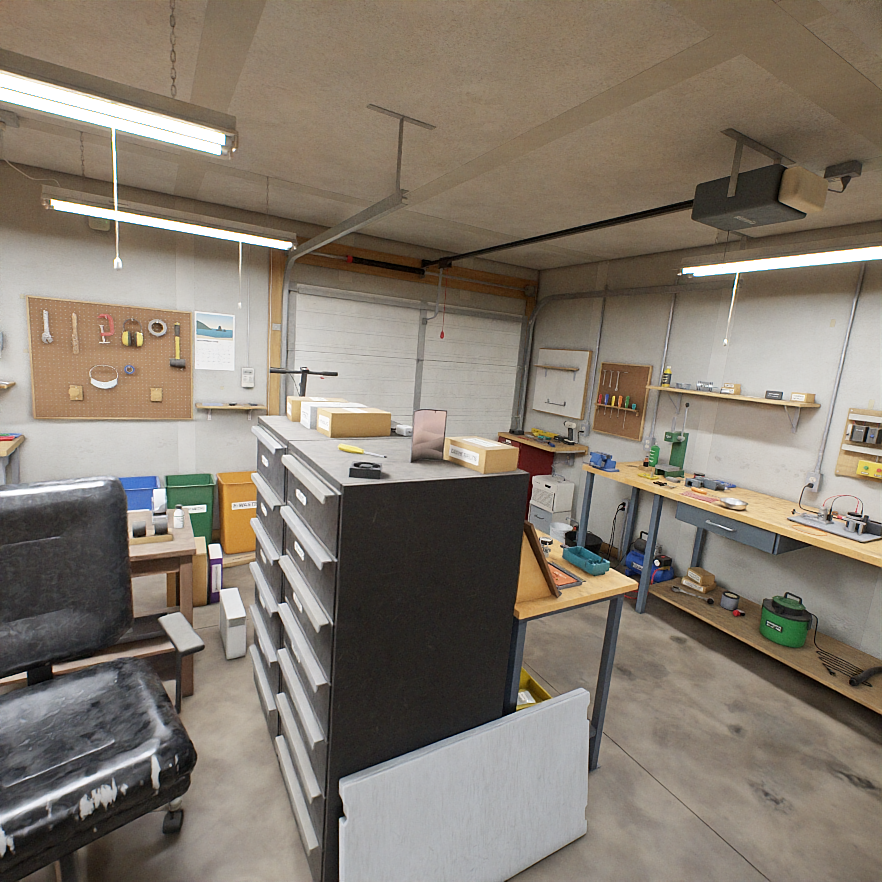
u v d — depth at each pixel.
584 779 1.779
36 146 2.746
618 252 4.118
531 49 1.521
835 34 1.346
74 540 1.681
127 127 1.430
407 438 1.886
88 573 1.715
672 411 3.926
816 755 2.277
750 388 3.412
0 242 3.105
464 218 3.478
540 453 4.975
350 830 1.323
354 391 4.394
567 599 1.749
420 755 1.437
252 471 4.116
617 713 2.444
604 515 4.539
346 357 4.298
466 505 1.379
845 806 2.014
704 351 3.690
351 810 1.322
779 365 3.252
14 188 3.089
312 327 4.100
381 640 1.324
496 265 4.952
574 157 2.292
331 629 1.272
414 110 1.971
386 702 1.373
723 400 3.575
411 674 1.398
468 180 2.712
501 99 1.831
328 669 1.301
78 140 2.602
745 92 1.655
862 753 2.314
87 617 1.729
